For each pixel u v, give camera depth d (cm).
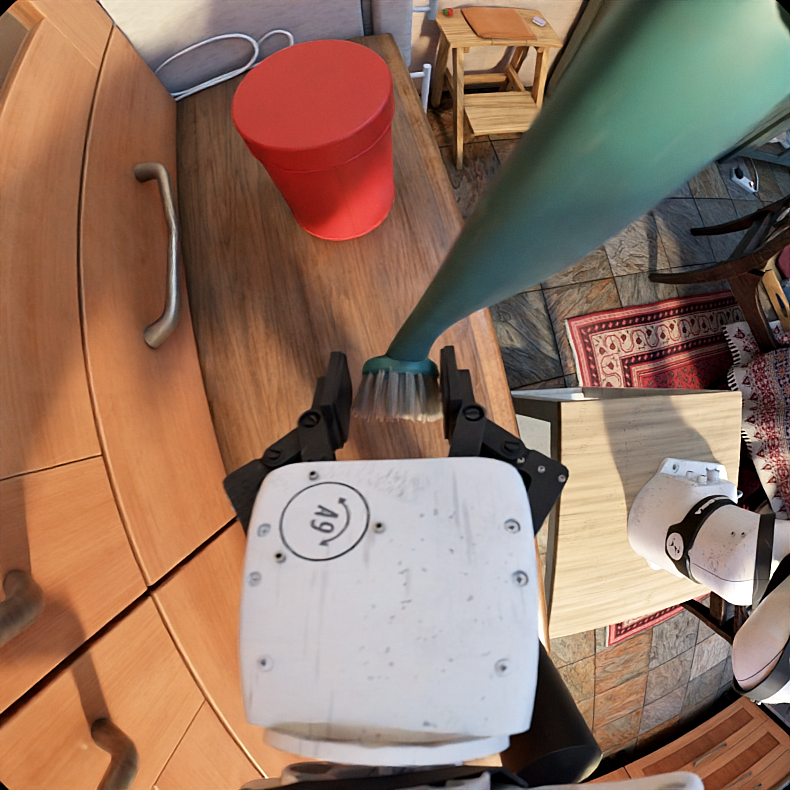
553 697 15.8
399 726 7.5
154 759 12.0
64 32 11.6
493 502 12.4
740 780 63.4
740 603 28.4
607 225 5.3
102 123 19.6
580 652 129.9
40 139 13.2
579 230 5.6
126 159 23.7
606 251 123.9
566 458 50.3
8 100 9.3
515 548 11.2
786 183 120.6
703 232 116.4
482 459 13.9
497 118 98.6
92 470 17.4
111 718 11.2
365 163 22.8
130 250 24.6
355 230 32.8
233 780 16.6
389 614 9.8
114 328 21.9
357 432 35.1
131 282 24.6
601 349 124.6
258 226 34.4
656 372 124.8
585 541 50.7
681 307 123.7
